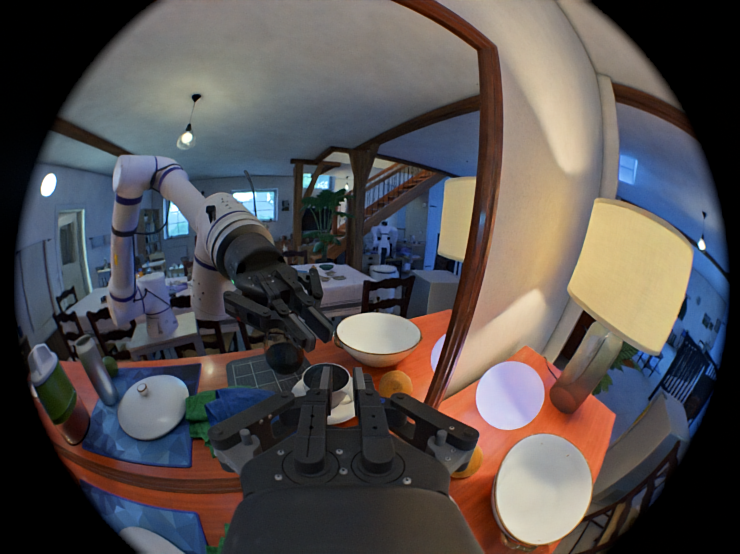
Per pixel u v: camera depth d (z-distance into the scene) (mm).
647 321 154
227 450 66
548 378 480
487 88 158
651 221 133
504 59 166
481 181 200
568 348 1841
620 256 207
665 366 1316
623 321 199
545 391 435
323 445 69
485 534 147
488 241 225
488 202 207
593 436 260
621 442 525
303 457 61
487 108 168
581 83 298
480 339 439
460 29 111
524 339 695
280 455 67
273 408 99
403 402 116
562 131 308
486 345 478
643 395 1063
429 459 70
